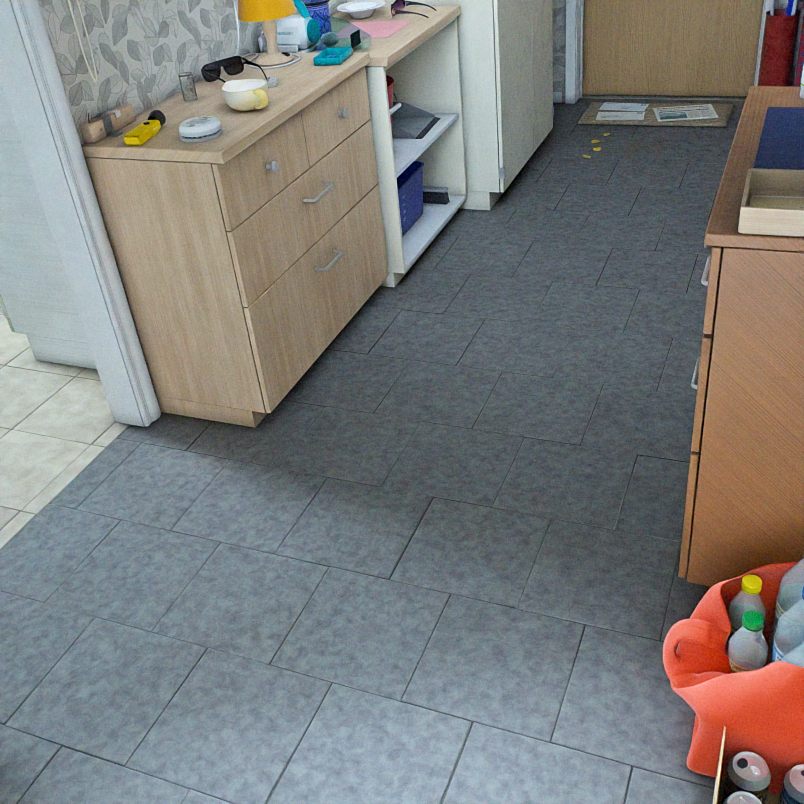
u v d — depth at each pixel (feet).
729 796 4.762
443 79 11.484
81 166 7.541
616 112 15.058
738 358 5.156
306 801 5.416
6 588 7.192
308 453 8.252
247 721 5.924
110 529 7.653
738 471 5.572
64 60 7.290
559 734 5.617
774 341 5.018
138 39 8.057
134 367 8.572
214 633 6.584
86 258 7.888
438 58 11.359
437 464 7.941
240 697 6.088
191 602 6.864
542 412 8.414
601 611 6.387
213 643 6.507
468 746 5.614
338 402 8.897
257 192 7.747
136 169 7.473
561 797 5.274
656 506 7.219
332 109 8.784
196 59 8.857
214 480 8.064
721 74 15.078
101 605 6.931
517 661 6.103
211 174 7.215
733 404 5.330
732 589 5.706
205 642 6.522
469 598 6.611
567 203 12.333
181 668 6.343
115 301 8.196
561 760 5.469
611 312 9.801
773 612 5.746
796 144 5.687
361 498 7.659
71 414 9.201
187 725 5.946
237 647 6.453
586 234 11.469
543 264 10.897
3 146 8.597
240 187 7.497
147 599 6.935
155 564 7.247
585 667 6.011
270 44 9.144
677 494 7.310
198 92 8.584
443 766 5.513
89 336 8.437
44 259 9.240
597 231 11.508
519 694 5.885
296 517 7.541
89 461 8.494
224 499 7.831
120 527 7.667
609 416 8.264
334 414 8.724
